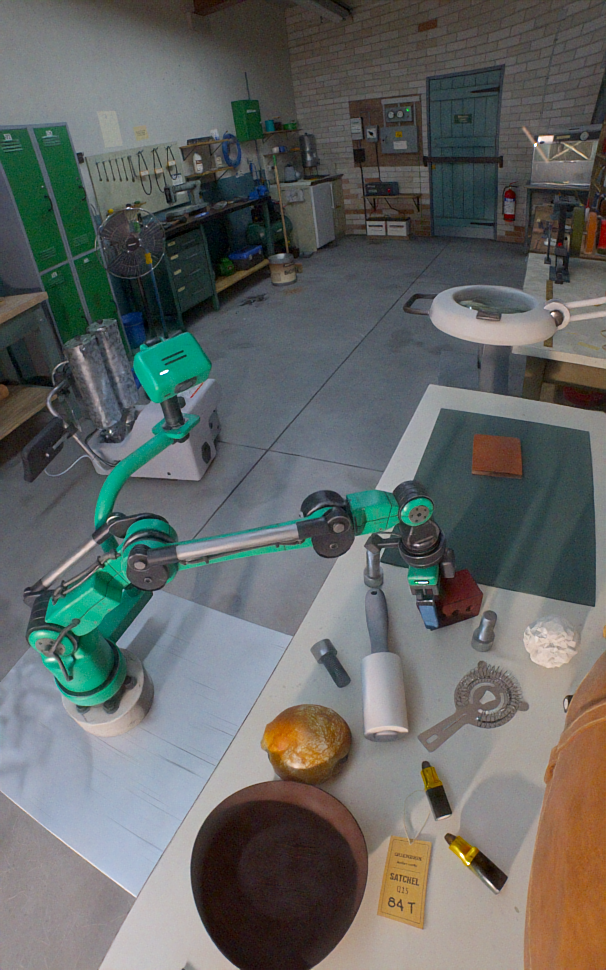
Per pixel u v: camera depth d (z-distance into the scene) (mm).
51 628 554
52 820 562
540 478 855
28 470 1956
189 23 3706
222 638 794
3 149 2279
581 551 707
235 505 2159
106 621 735
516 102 4552
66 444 2794
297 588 1756
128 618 747
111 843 536
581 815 285
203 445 2291
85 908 982
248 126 4628
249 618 1676
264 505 2135
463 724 534
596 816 273
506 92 4535
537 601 656
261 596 1746
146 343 661
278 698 600
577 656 574
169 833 544
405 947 367
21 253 2649
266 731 526
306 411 2709
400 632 655
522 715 528
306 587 1754
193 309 4485
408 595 703
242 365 3297
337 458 2335
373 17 4618
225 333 3834
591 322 1220
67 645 569
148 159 3729
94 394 2175
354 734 548
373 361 3106
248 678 730
